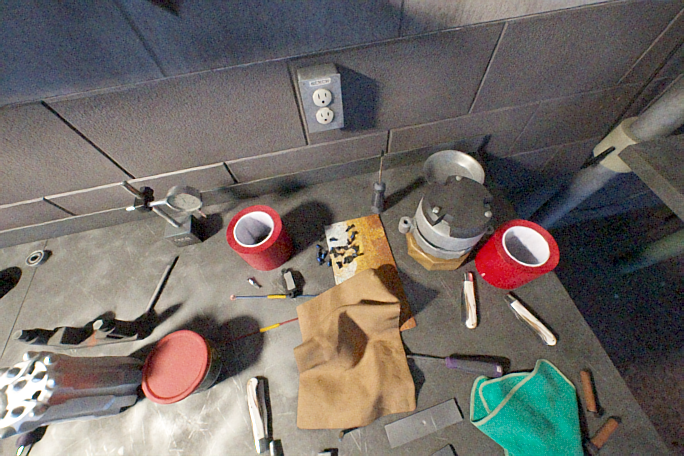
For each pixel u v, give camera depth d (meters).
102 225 0.665
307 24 0.404
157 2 0.307
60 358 0.372
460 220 0.439
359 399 0.447
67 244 0.654
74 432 0.463
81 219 0.631
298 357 0.430
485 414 0.446
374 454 0.429
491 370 0.458
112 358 0.464
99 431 0.462
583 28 0.512
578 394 0.456
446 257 0.521
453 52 0.495
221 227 0.657
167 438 0.452
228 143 0.560
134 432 0.459
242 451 0.439
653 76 0.599
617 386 0.459
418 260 0.579
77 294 0.588
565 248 1.528
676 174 0.516
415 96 0.561
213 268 0.604
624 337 1.288
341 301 0.544
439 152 0.695
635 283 1.401
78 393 0.383
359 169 0.698
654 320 1.319
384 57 0.475
